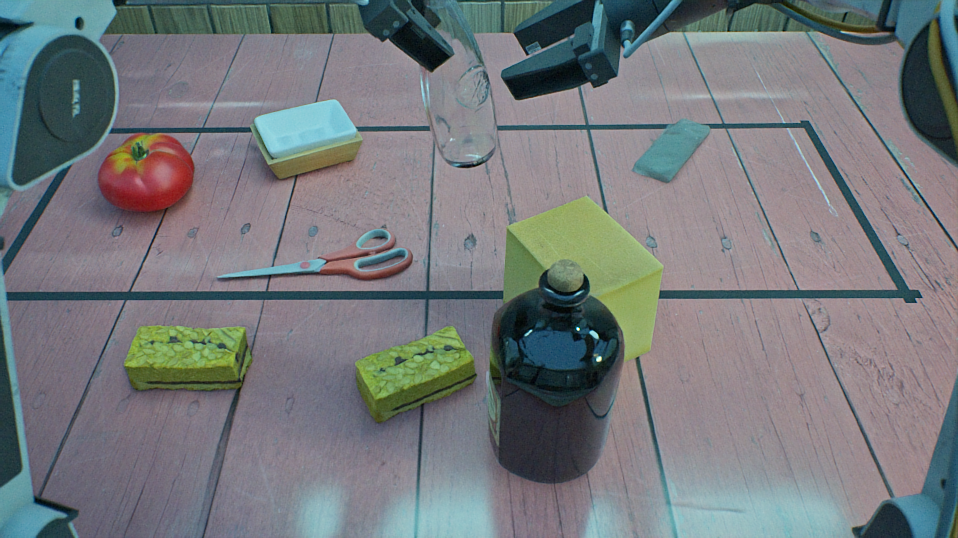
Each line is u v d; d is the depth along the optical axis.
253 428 0.704
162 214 0.928
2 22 0.363
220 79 1.161
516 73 0.616
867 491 0.656
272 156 0.950
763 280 0.844
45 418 0.712
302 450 0.686
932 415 0.713
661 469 0.672
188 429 0.703
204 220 0.920
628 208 0.935
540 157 1.013
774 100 1.116
